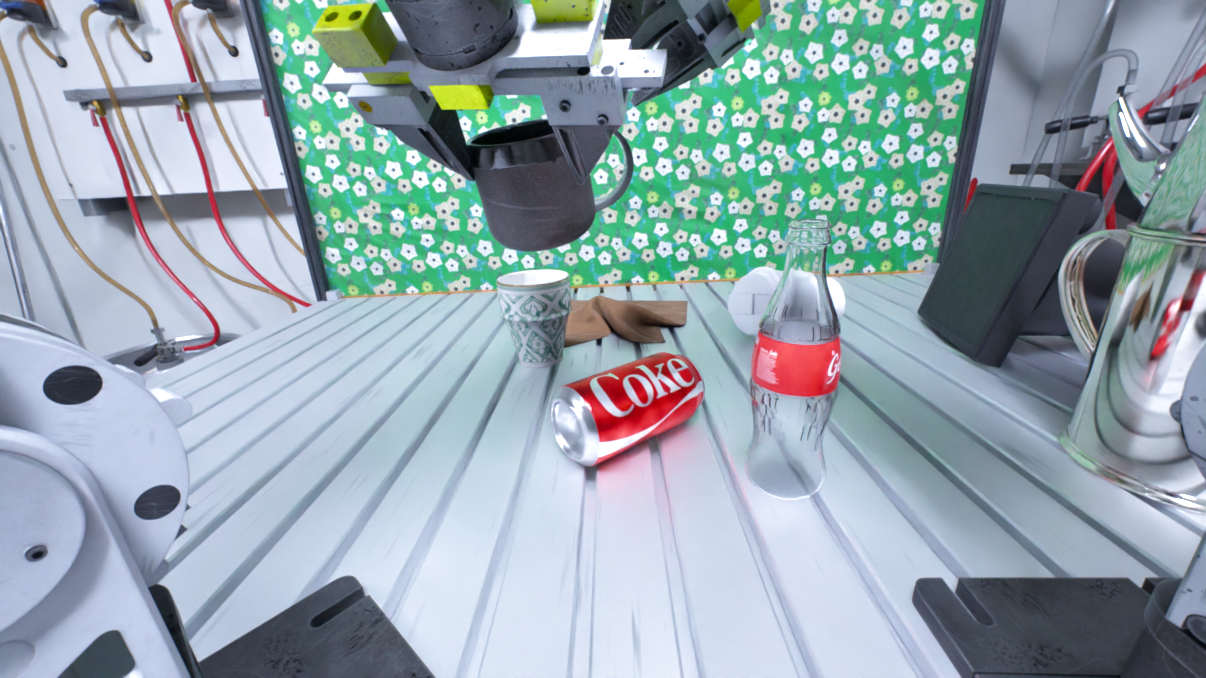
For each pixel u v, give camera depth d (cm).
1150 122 79.0
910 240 85.8
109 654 13.0
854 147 80.7
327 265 88.7
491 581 26.3
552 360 53.3
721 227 85.5
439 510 31.9
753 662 20.6
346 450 38.7
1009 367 47.4
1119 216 111.4
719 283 87.3
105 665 12.7
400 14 21.1
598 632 22.3
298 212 83.8
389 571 26.4
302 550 28.2
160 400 12.2
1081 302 36.5
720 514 29.4
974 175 139.5
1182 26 88.0
